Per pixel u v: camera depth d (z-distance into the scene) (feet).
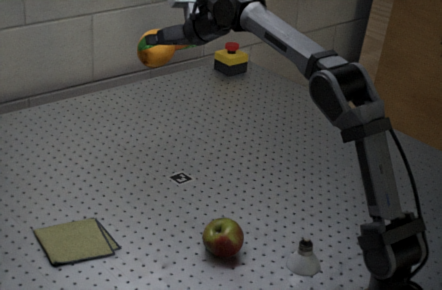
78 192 5.795
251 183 6.051
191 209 5.683
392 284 4.536
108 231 5.384
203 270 5.067
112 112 6.978
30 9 7.367
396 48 9.668
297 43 4.730
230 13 5.055
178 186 5.949
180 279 4.973
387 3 9.740
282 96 7.491
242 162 6.329
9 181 5.874
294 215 5.694
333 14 9.964
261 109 7.214
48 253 5.081
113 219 5.514
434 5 9.232
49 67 7.706
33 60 7.572
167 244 5.291
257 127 6.890
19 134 6.520
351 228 5.592
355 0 10.126
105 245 5.215
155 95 7.342
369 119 4.427
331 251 5.334
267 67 9.571
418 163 6.489
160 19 8.323
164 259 5.145
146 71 8.452
